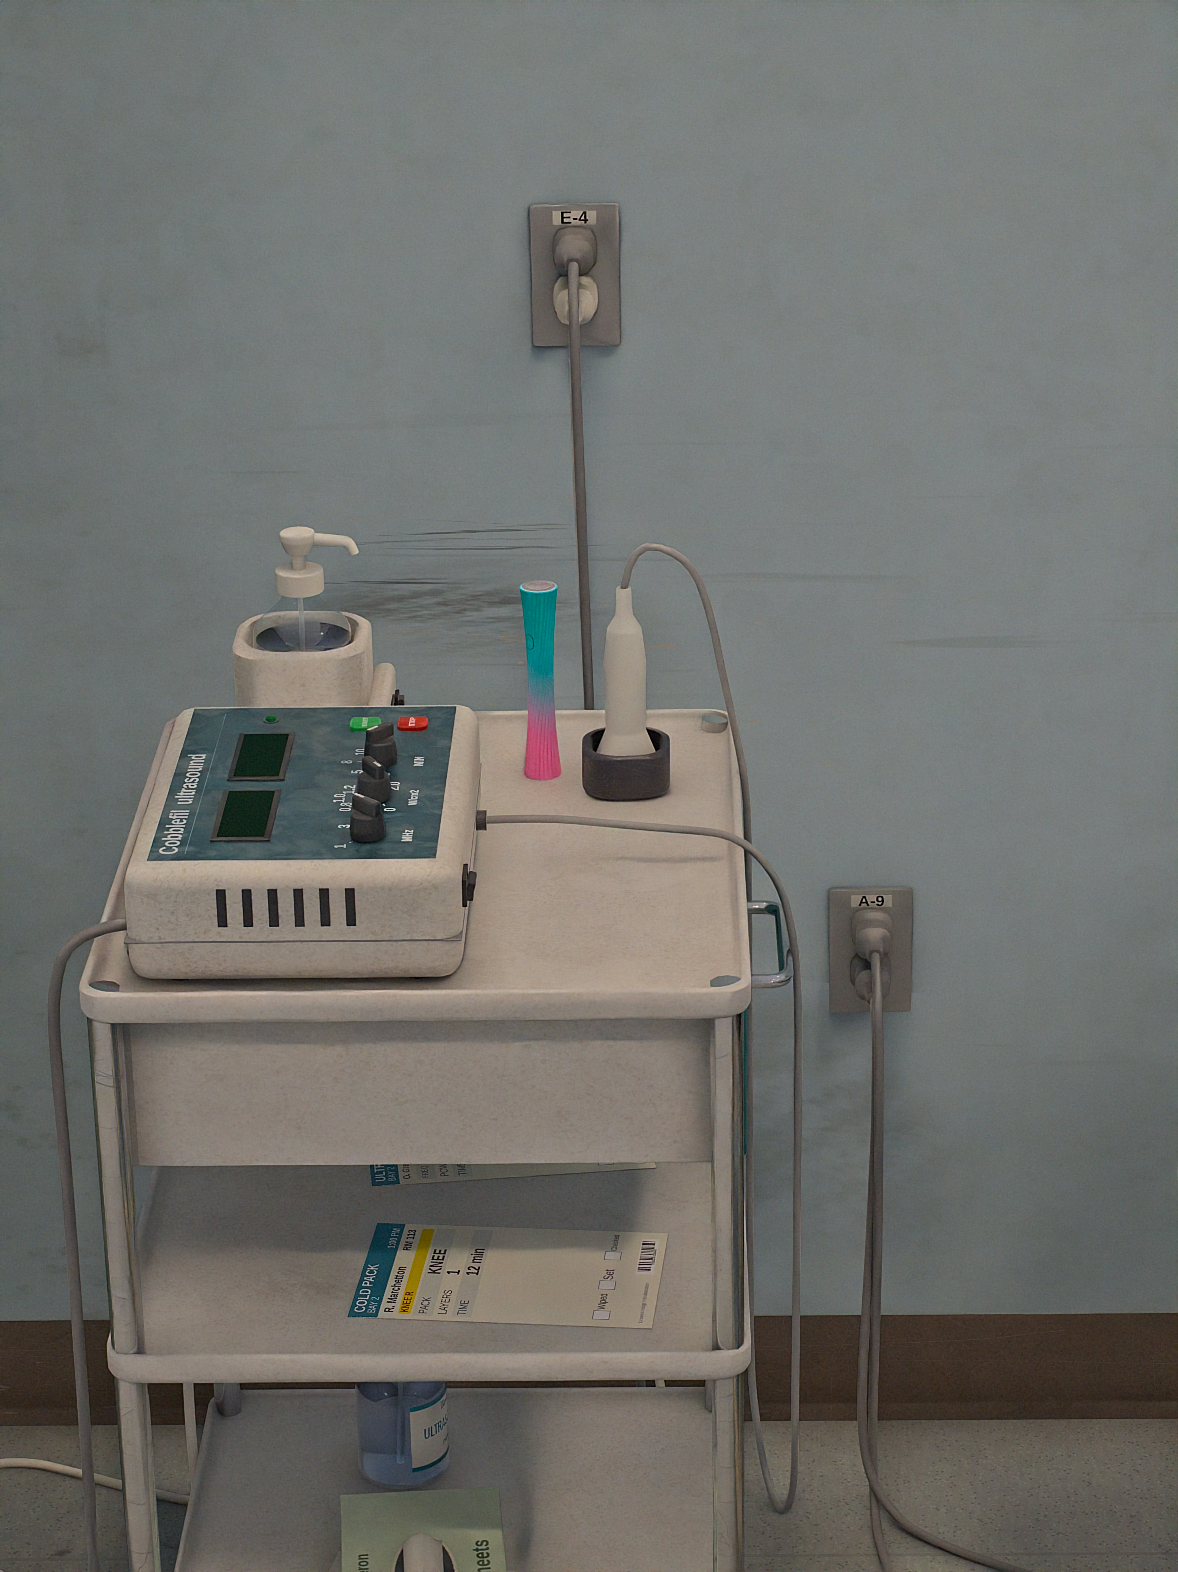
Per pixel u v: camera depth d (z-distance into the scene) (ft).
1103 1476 10.611
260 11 9.393
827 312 9.671
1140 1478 10.598
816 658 10.037
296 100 9.478
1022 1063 10.492
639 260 9.625
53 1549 10.351
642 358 9.725
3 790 10.213
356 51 9.428
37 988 10.441
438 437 9.813
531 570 9.951
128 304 9.686
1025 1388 10.880
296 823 7.748
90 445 9.833
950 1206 10.669
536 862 8.239
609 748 8.557
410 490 9.870
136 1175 10.663
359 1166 8.733
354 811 7.657
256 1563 9.065
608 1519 9.218
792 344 9.705
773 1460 10.713
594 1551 9.090
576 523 9.491
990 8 9.367
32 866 10.298
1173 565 9.924
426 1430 9.296
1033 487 9.846
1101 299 9.649
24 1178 10.671
